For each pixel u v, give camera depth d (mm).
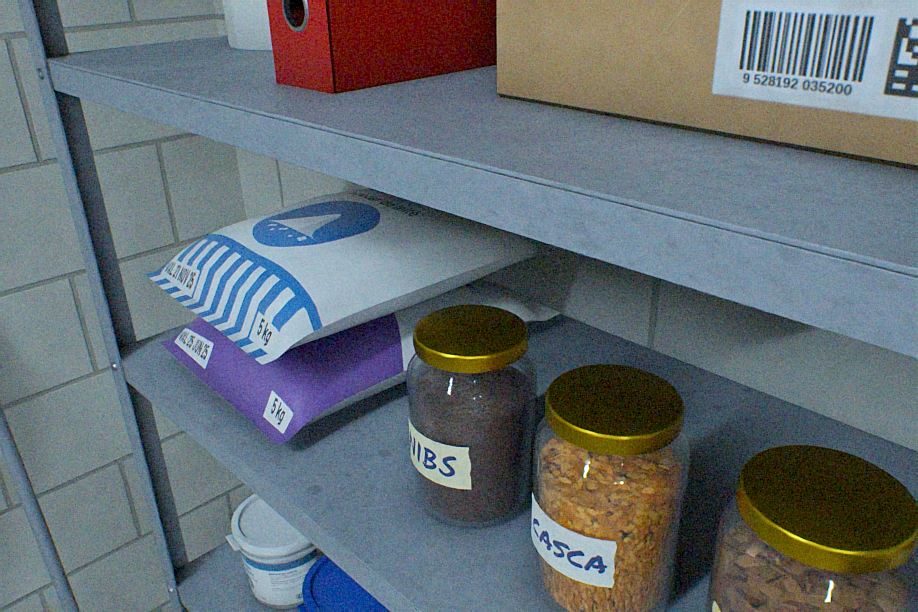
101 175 1337
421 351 586
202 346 846
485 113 465
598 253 328
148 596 1666
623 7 415
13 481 1286
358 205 857
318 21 525
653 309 889
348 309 721
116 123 1329
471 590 568
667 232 299
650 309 892
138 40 1314
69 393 1411
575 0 438
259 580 993
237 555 1109
